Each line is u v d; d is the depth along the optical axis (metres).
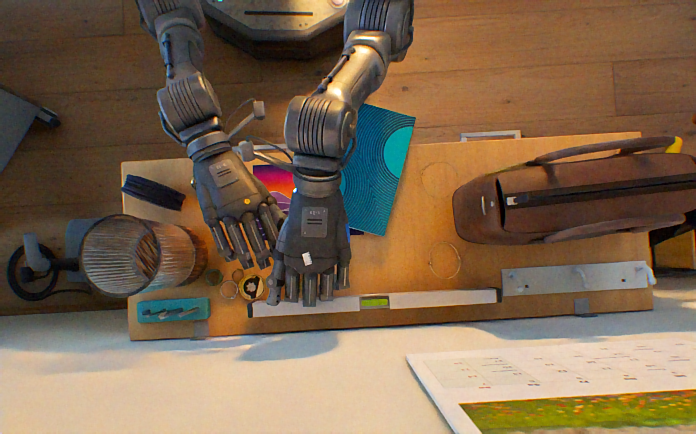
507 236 0.817
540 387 0.463
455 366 0.564
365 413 0.453
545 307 0.974
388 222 0.978
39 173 1.841
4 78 1.851
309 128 0.728
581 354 0.586
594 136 0.984
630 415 0.377
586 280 0.928
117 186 1.841
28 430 0.461
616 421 0.366
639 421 0.364
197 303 0.949
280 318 0.972
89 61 1.854
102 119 1.848
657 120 1.854
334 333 0.932
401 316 0.973
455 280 0.975
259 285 0.971
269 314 0.922
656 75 1.859
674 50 1.862
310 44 1.658
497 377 0.507
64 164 1.842
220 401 0.520
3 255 1.832
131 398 0.553
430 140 1.849
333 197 0.791
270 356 0.746
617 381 0.468
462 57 1.859
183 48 0.956
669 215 0.655
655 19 1.866
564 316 0.974
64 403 0.548
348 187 0.964
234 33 1.652
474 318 0.973
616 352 0.586
